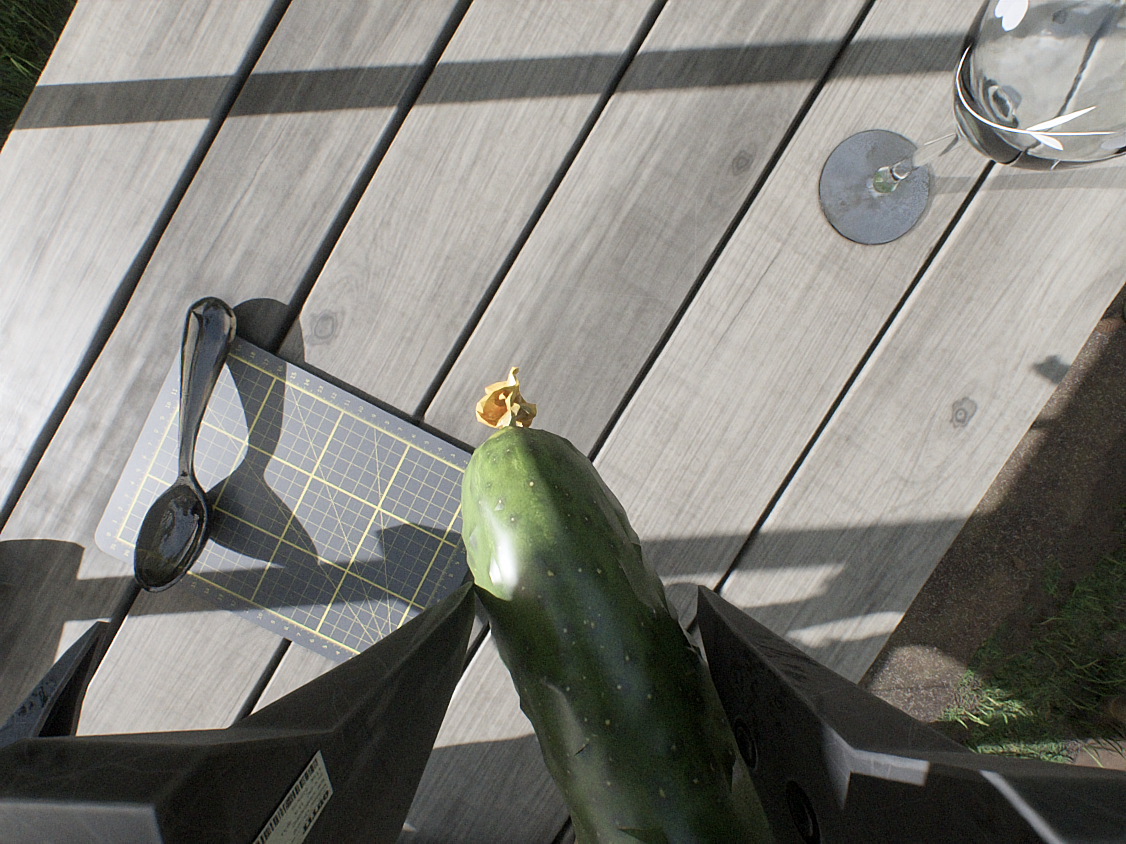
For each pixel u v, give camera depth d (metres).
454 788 0.306
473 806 0.307
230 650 0.298
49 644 0.295
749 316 0.287
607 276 0.284
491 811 0.308
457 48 0.274
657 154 0.280
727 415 0.291
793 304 0.287
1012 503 1.082
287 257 0.281
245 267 0.281
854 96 0.279
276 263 0.281
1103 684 1.107
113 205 0.277
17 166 0.275
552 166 0.279
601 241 0.283
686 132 0.279
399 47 0.273
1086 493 1.083
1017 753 1.127
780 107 0.279
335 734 0.062
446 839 0.309
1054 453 1.075
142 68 0.272
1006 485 1.078
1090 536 1.091
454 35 0.275
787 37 0.276
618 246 0.283
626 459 0.293
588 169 0.280
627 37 0.275
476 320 0.290
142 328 0.283
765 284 0.286
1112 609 1.105
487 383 0.288
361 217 0.280
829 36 0.276
